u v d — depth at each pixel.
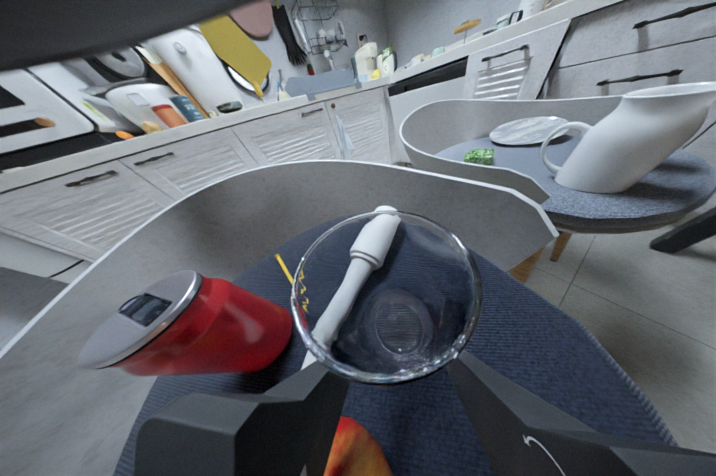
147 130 0.660
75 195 0.604
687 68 0.409
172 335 0.082
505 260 0.183
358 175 0.304
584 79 0.539
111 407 0.142
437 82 0.860
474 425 0.058
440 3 1.044
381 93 1.146
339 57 1.307
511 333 0.129
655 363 0.357
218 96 0.782
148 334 0.074
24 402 0.116
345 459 0.069
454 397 0.110
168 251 0.216
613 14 0.442
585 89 0.549
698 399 0.310
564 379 0.104
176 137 0.677
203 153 0.767
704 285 0.439
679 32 0.393
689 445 0.278
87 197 0.625
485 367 0.059
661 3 0.390
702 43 0.381
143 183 0.696
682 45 0.399
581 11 0.466
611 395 0.095
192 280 0.098
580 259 0.574
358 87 1.013
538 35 0.507
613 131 0.187
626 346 0.388
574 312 0.464
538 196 0.195
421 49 1.290
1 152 0.510
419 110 0.446
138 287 0.191
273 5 0.967
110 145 0.587
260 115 0.807
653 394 0.327
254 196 0.277
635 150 0.180
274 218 0.300
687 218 0.557
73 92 0.590
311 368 0.062
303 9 1.049
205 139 0.745
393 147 1.477
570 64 0.544
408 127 0.428
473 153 0.384
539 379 0.107
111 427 0.136
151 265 0.203
